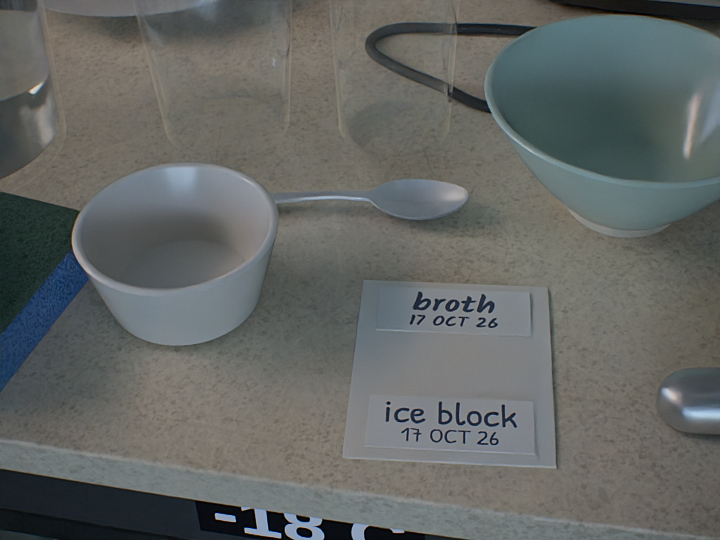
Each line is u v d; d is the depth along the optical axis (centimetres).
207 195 50.8
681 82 54.6
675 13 65.4
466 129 58.9
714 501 41.5
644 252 51.7
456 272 51.0
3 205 50.1
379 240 52.7
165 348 48.0
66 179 56.7
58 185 56.3
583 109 55.5
